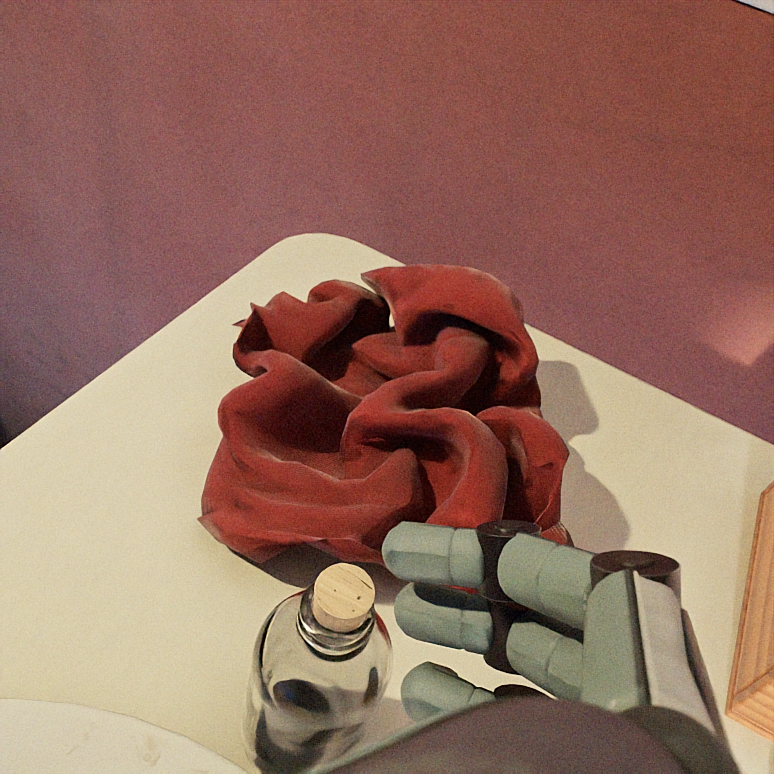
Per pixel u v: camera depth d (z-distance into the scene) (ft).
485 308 1.158
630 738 0.224
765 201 1.341
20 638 0.844
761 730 0.931
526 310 1.730
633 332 1.626
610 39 1.313
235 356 1.111
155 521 0.981
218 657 0.873
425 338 1.212
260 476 0.987
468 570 0.511
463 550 0.514
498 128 1.509
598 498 1.162
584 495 1.160
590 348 1.704
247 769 0.797
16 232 2.586
